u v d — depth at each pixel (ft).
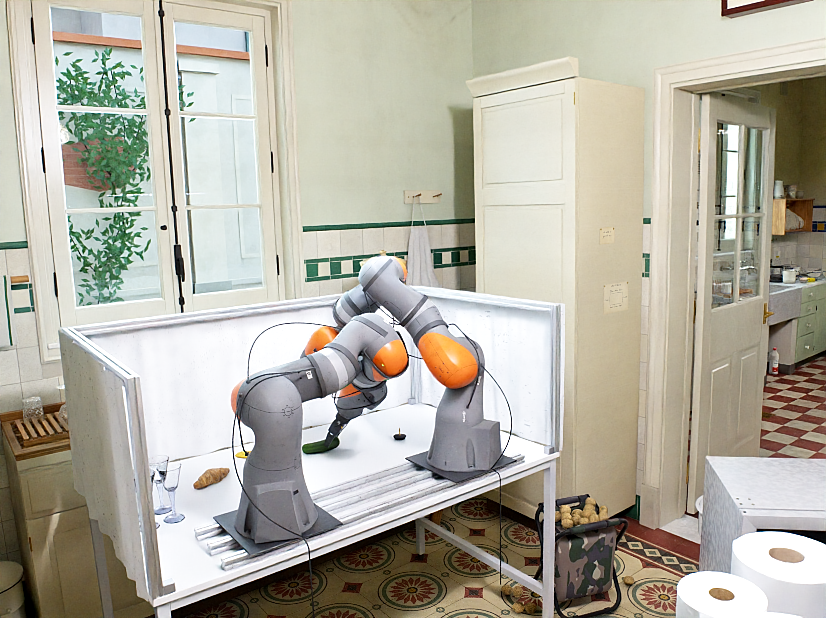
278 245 11.647
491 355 9.063
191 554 5.883
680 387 11.269
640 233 10.858
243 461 8.106
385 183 12.585
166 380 8.037
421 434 8.920
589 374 10.361
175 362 8.077
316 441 8.756
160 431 8.030
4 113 8.565
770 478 6.699
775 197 22.272
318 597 9.639
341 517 6.347
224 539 5.979
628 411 11.172
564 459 10.468
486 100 10.897
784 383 19.969
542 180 10.177
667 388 10.997
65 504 7.820
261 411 5.773
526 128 10.302
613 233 10.375
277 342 8.887
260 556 5.774
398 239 12.885
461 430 7.352
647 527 11.420
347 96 11.866
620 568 10.153
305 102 11.356
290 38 10.973
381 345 6.685
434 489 6.971
